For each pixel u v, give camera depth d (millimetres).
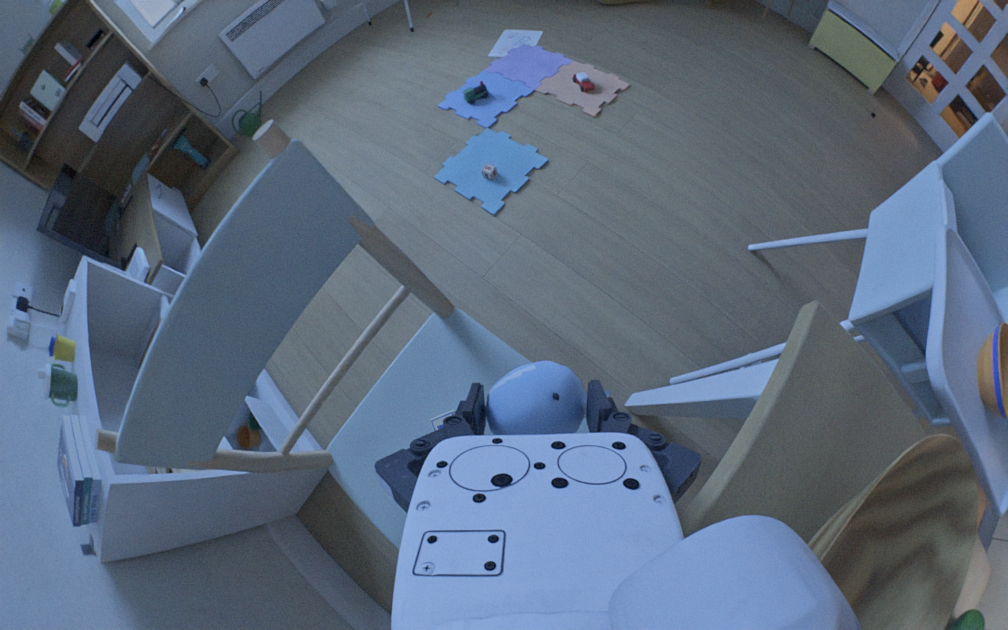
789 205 1004
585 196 1080
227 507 559
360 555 866
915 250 260
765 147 1076
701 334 934
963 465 87
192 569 430
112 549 236
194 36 835
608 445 137
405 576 77
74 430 228
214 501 507
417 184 1164
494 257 1057
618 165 1101
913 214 279
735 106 1142
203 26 836
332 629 613
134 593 237
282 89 1538
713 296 957
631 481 111
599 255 1025
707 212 1026
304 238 261
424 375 525
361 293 1078
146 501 319
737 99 1153
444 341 535
